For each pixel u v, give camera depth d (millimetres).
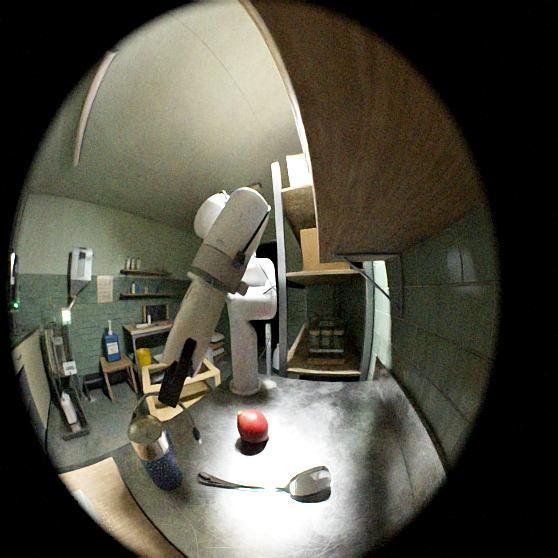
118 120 383
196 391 1661
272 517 86
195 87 466
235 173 1531
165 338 2508
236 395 446
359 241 230
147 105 435
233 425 313
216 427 300
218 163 1334
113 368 1135
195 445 232
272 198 2097
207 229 252
